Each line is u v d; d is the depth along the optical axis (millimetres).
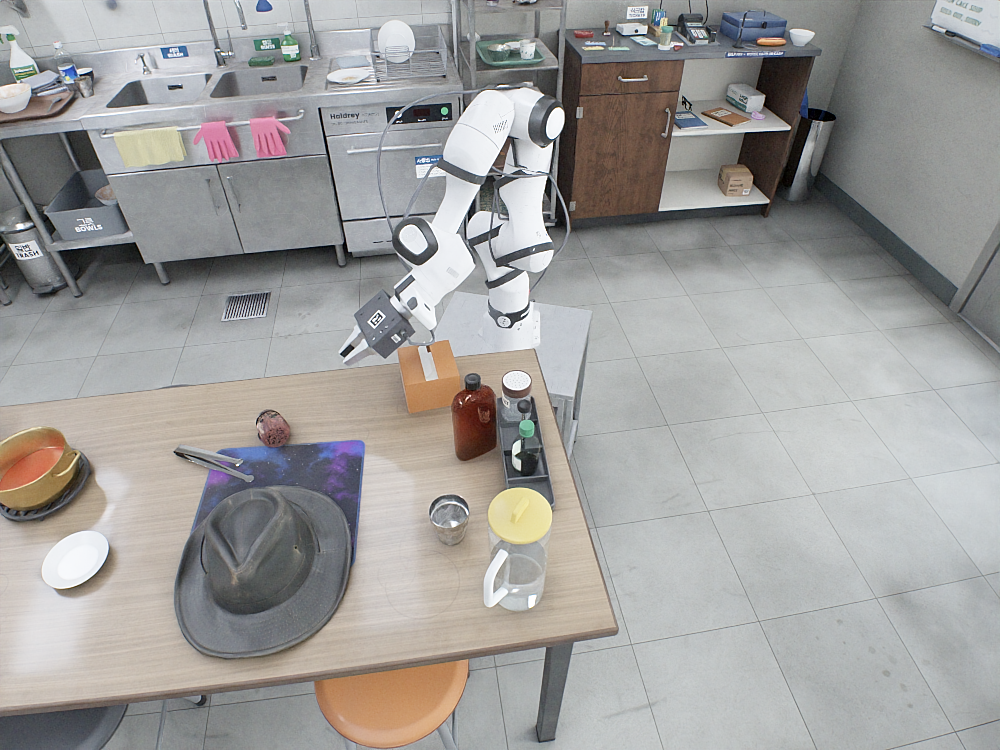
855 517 2045
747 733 1562
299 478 1257
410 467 1278
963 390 2486
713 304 2933
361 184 2875
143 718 1595
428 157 2836
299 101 2557
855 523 2028
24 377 2601
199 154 2650
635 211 3371
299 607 1033
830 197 3698
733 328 2798
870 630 1756
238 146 2655
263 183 2783
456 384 1368
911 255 3108
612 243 3344
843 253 3266
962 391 2482
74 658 981
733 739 1553
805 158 3504
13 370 2636
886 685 1638
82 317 2914
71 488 1240
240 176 2743
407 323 1264
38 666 969
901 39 2983
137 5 2738
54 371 2628
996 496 2092
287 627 1006
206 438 1340
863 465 2208
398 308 1275
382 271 3165
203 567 1084
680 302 2947
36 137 3058
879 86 3183
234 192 2748
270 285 3086
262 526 1034
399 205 2979
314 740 1563
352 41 2990
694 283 3062
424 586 1082
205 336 2793
